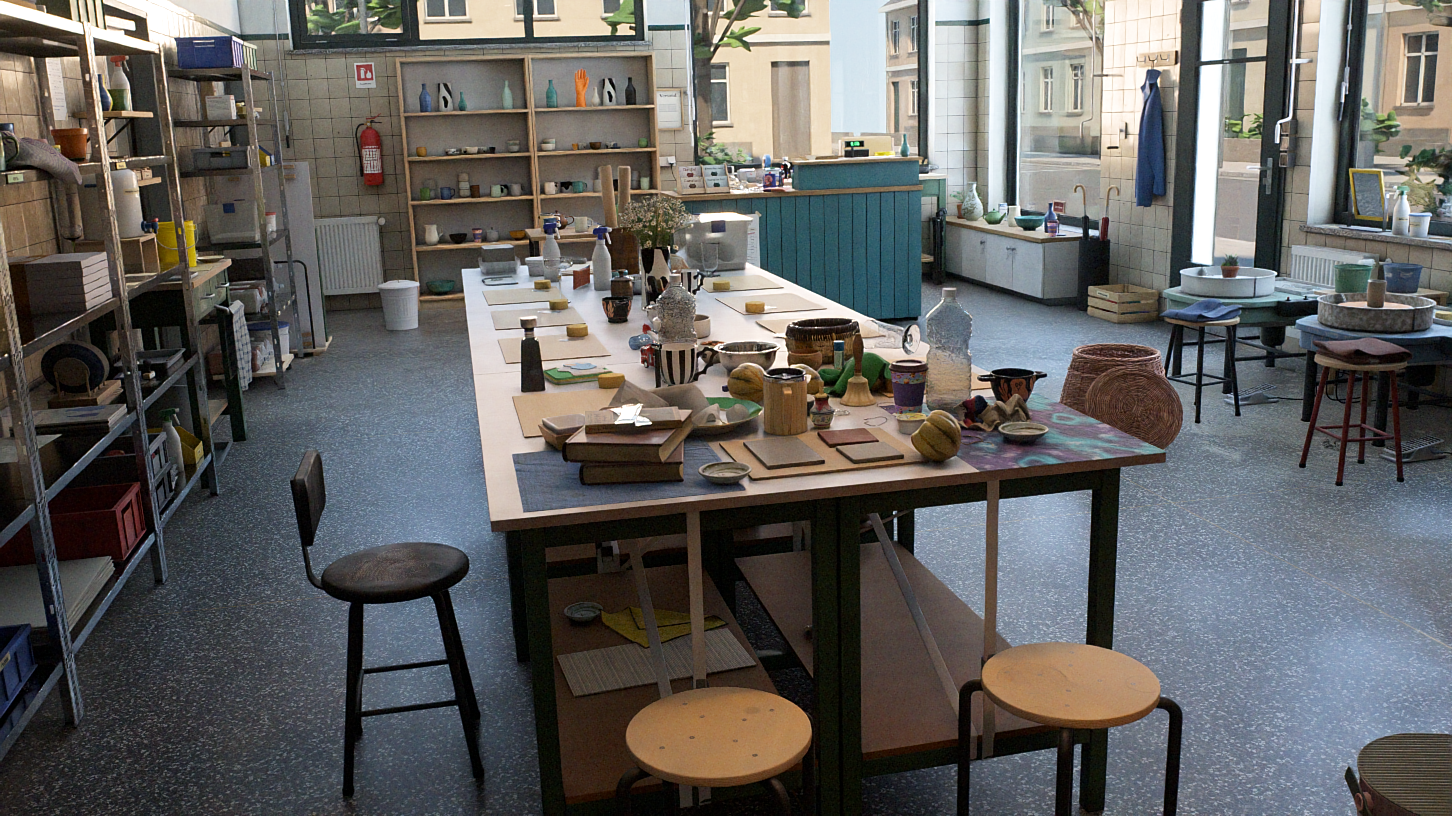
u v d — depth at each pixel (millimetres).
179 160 6781
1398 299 5296
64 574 3380
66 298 3402
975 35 10520
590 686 2649
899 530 3480
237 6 9163
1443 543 3914
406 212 9784
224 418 6238
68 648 2978
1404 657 3125
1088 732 2451
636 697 2601
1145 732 2806
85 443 3381
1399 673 3039
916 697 2558
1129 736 2791
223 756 2833
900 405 2587
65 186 4715
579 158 9987
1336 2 6389
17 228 4151
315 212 9627
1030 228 9275
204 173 6565
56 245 4552
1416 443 4841
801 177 8044
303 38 9478
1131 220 8382
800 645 2830
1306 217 6635
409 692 3134
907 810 2528
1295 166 6686
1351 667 3083
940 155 10685
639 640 2876
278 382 6887
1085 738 2453
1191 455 5004
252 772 2758
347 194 9653
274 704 3088
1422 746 2055
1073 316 8414
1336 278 5733
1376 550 3877
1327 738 2743
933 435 2223
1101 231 8471
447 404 6383
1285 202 6795
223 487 5013
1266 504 4362
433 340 8317
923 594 3104
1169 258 7969
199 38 6465
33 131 4388
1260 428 5379
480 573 3956
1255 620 3389
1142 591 3623
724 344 3180
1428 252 5802
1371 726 2787
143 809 2614
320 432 5880
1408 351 4460
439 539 4295
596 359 3355
